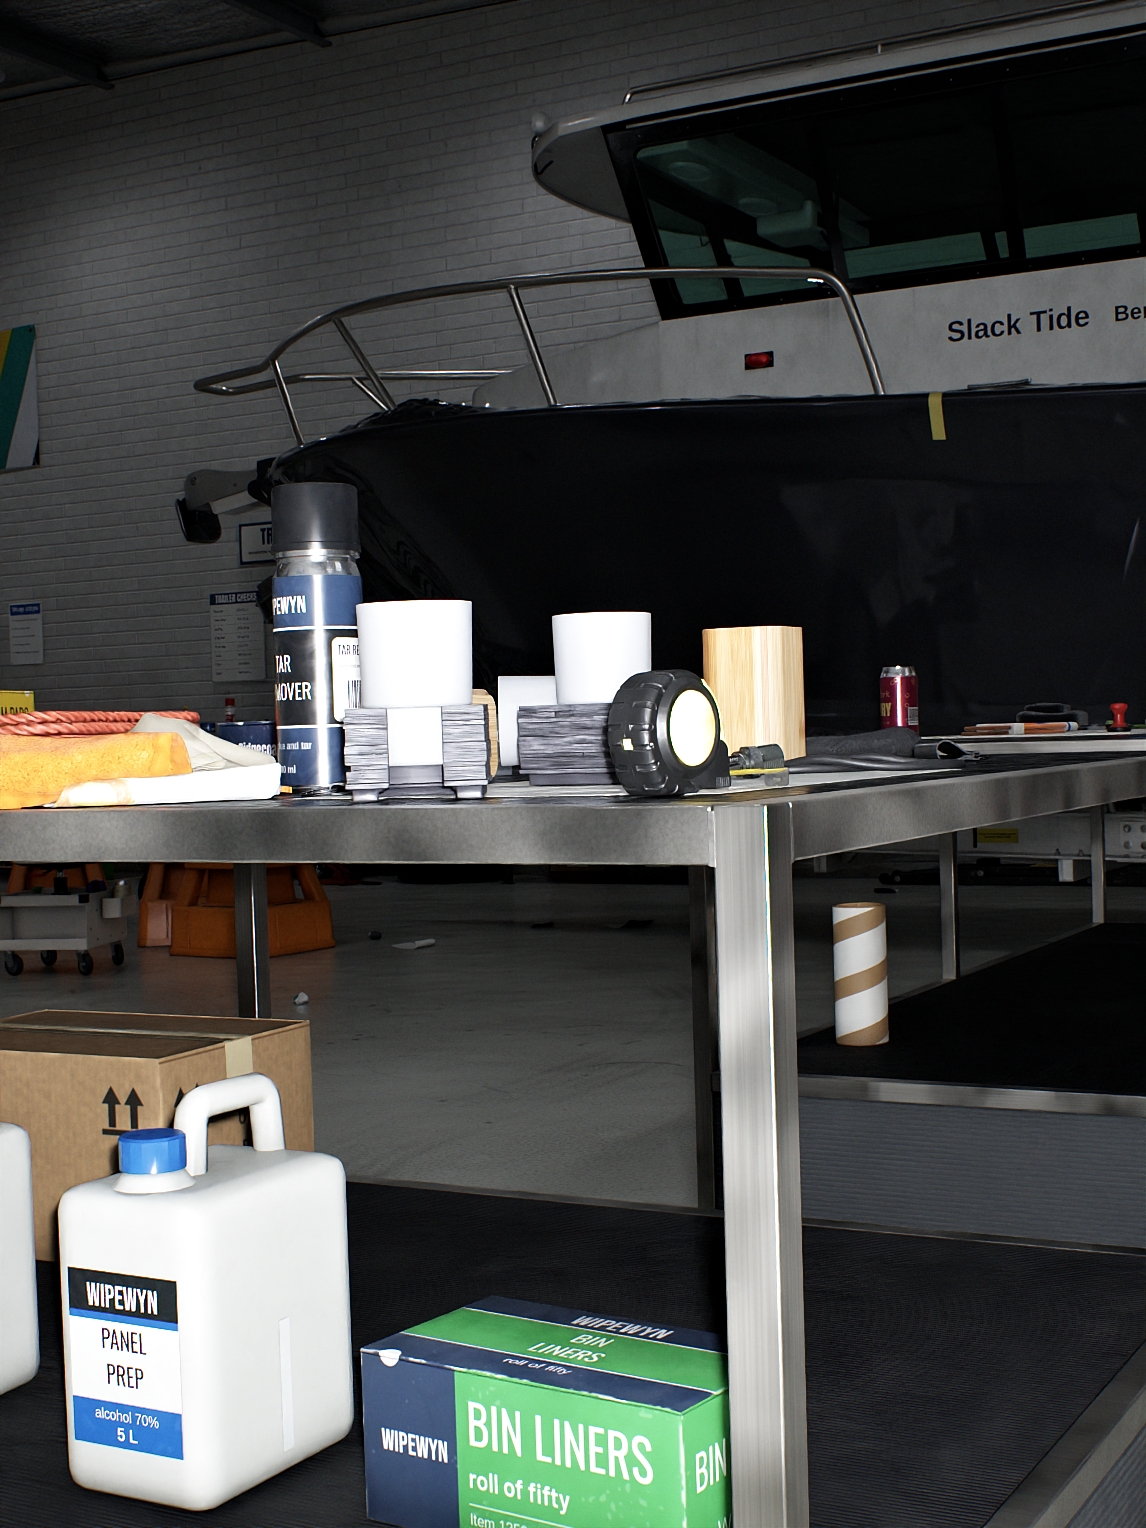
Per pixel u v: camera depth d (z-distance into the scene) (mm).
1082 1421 1559
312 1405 1518
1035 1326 1810
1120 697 6556
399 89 12408
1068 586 6583
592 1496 1300
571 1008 6328
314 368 12776
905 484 6797
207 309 13164
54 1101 2131
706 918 3193
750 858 999
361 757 1181
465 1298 1961
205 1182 1470
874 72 6991
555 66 11887
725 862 1005
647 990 6703
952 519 6737
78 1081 2116
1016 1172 2973
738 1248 1009
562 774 1383
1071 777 1467
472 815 1074
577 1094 4838
